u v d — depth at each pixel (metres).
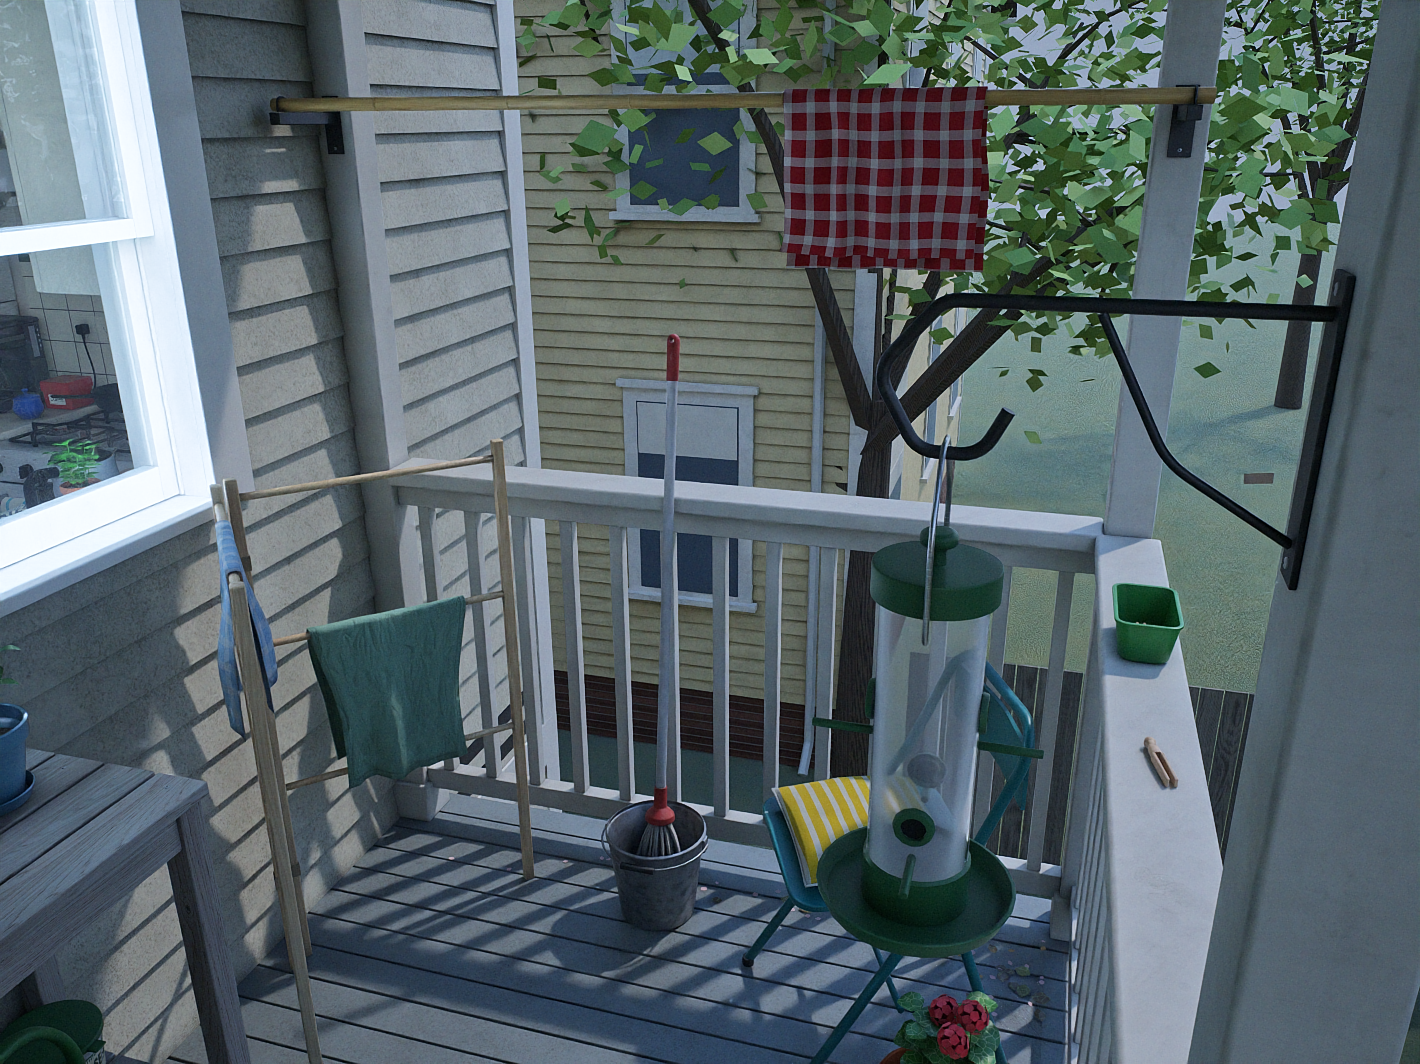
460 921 2.691
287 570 2.537
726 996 2.457
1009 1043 2.328
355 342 2.640
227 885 2.435
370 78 2.641
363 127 2.501
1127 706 1.612
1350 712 0.565
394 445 2.744
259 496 2.220
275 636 2.515
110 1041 2.156
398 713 2.472
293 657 2.591
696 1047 2.321
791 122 2.007
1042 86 8.362
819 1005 2.430
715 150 7.619
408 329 2.914
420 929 2.666
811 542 2.498
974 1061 1.885
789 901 2.494
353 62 2.444
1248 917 0.622
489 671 2.895
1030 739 1.988
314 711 2.678
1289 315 0.551
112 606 2.064
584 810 2.941
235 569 1.823
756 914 2.709
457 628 2.520
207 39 2.149
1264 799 0.608
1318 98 6.065
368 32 2.614
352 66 2.442
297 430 2.516
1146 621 1.857
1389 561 0.536
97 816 1.624
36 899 1.443
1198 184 2.019
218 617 2.333
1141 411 0.587
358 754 2.469
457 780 3.033
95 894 1.529
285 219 2.411
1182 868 1.265
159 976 2.271
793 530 2.500
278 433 2.457
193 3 2.098
